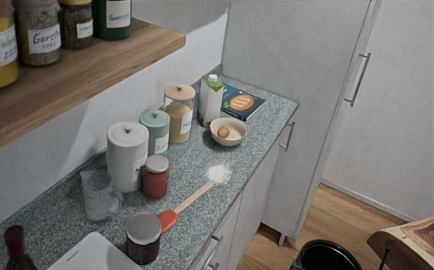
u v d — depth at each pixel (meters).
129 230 0.876
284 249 2.024
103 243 0.921
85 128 1.074
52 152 0.984
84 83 0.688
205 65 1.692
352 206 2.359
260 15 1.638
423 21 1.891
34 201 0.966
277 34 1.625
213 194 1.127
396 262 1.610
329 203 2.364
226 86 1.709
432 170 2.115
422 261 1.503
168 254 0.930
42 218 0.991
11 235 0.610
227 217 1.260
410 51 1.970
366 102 2.188
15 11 0.674
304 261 1.735
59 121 0.970
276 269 1.912
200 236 0.987
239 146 1.351
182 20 1.373
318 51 1.551
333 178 2.479
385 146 2.215
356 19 1.427
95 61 0.774
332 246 1.711
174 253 0.934
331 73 1.553
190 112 1.292
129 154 1.036
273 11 1.599
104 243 0.921
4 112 0.583
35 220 0.983
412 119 2.081
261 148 1.353
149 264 0.901
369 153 2.284
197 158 1.270
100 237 0.935
